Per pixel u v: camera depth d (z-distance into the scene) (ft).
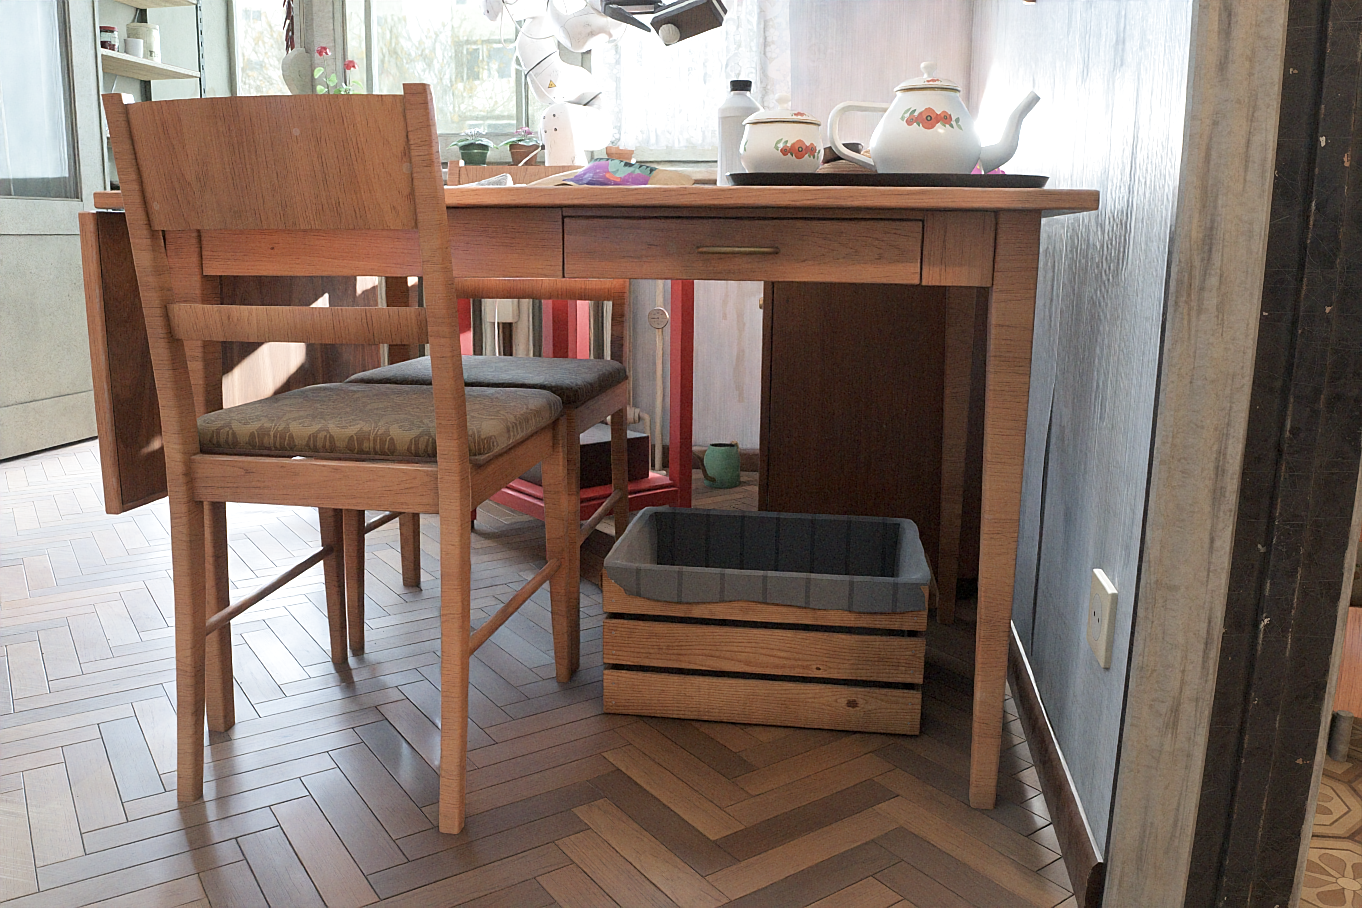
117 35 14.271
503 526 8.351
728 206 3.795
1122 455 3.484
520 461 4.594
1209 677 3.162
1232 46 2.811
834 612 4.762
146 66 13.645
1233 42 2.808
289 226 3.608
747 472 10.414
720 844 3.947
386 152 3.499
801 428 6.684
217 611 4.667
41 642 5.784
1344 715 3.135
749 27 9.222
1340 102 2.780
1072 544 4.224
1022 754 4.666
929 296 6.388
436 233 3.581
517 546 7.810
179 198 3.662
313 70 10.926
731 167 5.146
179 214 3.690
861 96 9.617
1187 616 3.132
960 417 6.012
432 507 3.946
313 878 3.683
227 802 4.172
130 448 4.504
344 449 4.046
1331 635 3.095
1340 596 3.072
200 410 4.476
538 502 7.301
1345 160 2.806
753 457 10.408
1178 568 3.113
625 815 4.145
